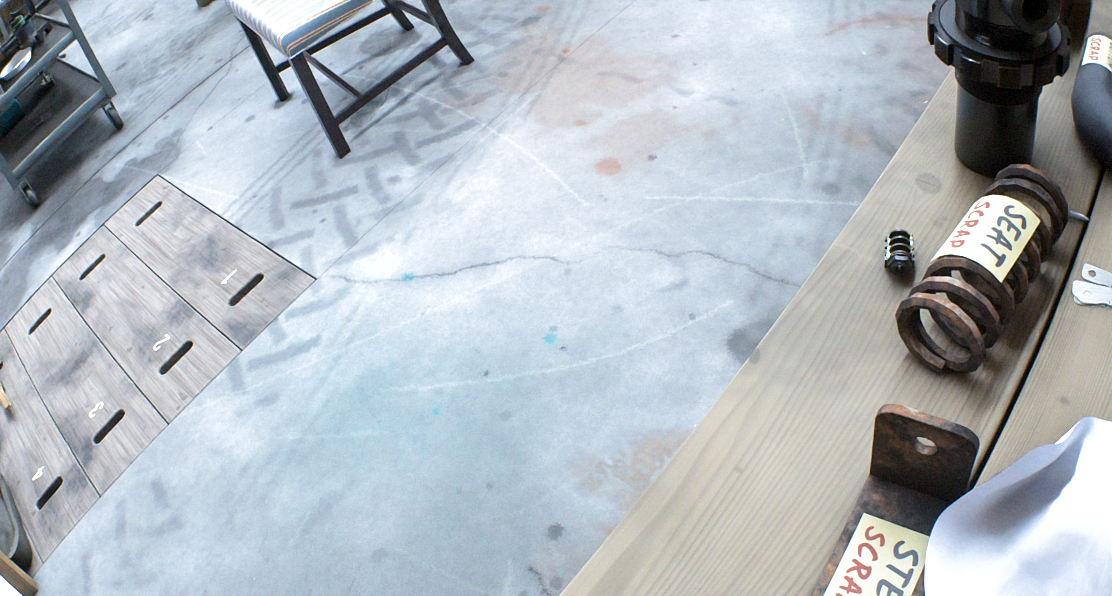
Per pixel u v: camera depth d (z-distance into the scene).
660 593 0.428
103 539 1.634
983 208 0.472
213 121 2.738
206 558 1.547
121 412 1.907
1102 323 0.457
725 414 0.492
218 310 2.047
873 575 0.397
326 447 1.669
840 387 0.484
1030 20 0.437
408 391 1.716
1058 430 0.422
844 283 0.534
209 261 2.197
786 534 0.432
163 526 1.624
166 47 3.379
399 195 2.163
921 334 0.476
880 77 2.024
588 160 2.068
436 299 1.874
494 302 1.825
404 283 1.935
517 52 2.498
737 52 2.232
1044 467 0.401
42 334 2.208
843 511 0.432
